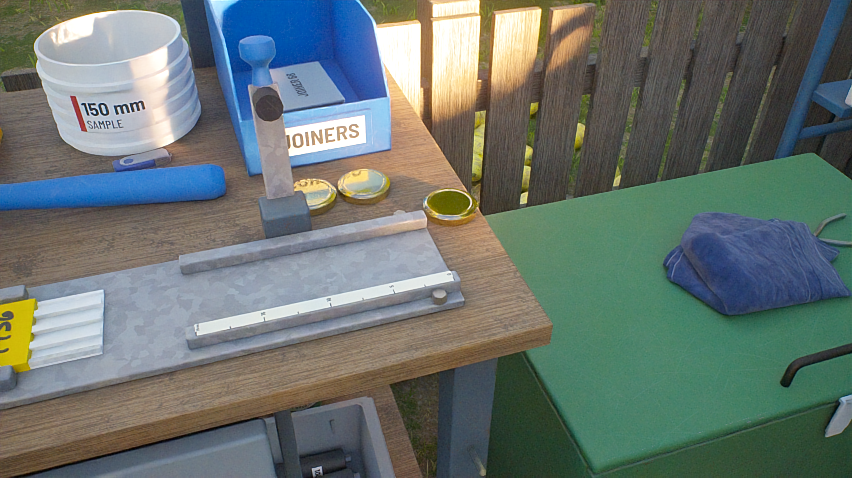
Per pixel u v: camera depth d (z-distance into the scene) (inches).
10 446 18.47
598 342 36.62
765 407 33.48
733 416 33.06
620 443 31.87
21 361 19.88
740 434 33.26
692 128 62.88
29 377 19.85
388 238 24.77
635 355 35.95
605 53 55.04
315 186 27.08
